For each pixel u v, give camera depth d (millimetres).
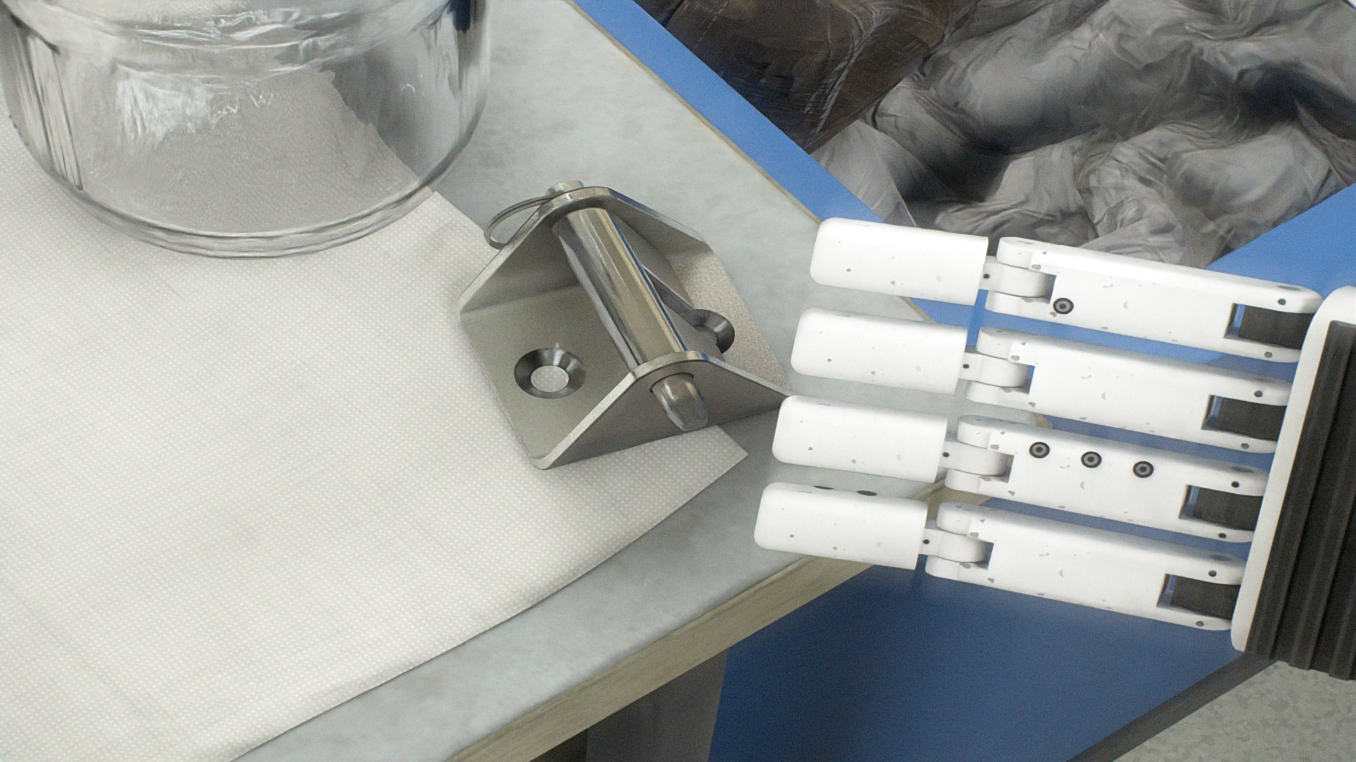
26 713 675
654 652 691
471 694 682
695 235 731
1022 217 1512
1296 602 612
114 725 674
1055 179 1514
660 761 905
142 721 675
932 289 626
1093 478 629
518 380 717
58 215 738
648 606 694
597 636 690
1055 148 1529
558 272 723
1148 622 1253
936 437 634
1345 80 1533
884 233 625
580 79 763
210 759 671
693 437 715
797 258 740
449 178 748
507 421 715
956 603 1074
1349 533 605
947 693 1176
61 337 721
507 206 744
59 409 712
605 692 694
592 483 708
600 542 700
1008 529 637
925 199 1535
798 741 1275
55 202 739
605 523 703
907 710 1194
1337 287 859
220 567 694
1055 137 1563
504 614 691
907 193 1533
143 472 705
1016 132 1557
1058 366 626
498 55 766
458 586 694
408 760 674
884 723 1213
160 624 687
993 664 1153
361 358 722
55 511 699
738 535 704
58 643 683
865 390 723
